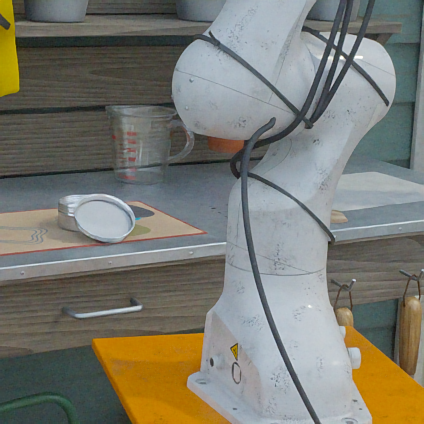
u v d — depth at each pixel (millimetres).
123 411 2248
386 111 1299
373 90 1267
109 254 1548
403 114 2446
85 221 1609
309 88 1223
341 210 1843
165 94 2087
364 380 1368
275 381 1216
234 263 1289
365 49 1272
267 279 1267
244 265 1277
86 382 2201
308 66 1224
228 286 1303
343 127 1258
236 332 1269
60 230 1648
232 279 1294
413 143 2455
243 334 1259
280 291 1267
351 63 1228
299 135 1268
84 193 1880
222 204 1849
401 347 1839
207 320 1319
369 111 1274
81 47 1987
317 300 1282
